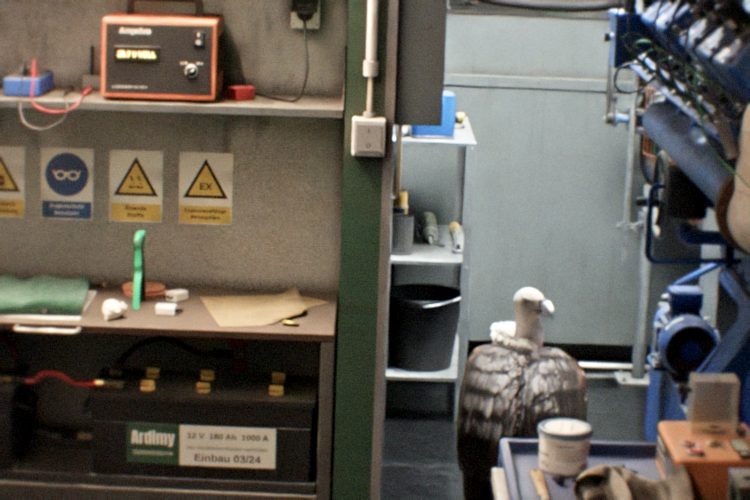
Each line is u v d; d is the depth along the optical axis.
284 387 4.278
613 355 7.139
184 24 4.154
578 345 7.131
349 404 3.917
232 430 4.183
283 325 4.172
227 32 4.411
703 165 4.280
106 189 4.487
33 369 4.577
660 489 2.840
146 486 4.194
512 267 6.955
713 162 4.222
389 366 6.333
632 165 6.589
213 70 4.174
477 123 6.848
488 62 6.857
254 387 4.268
